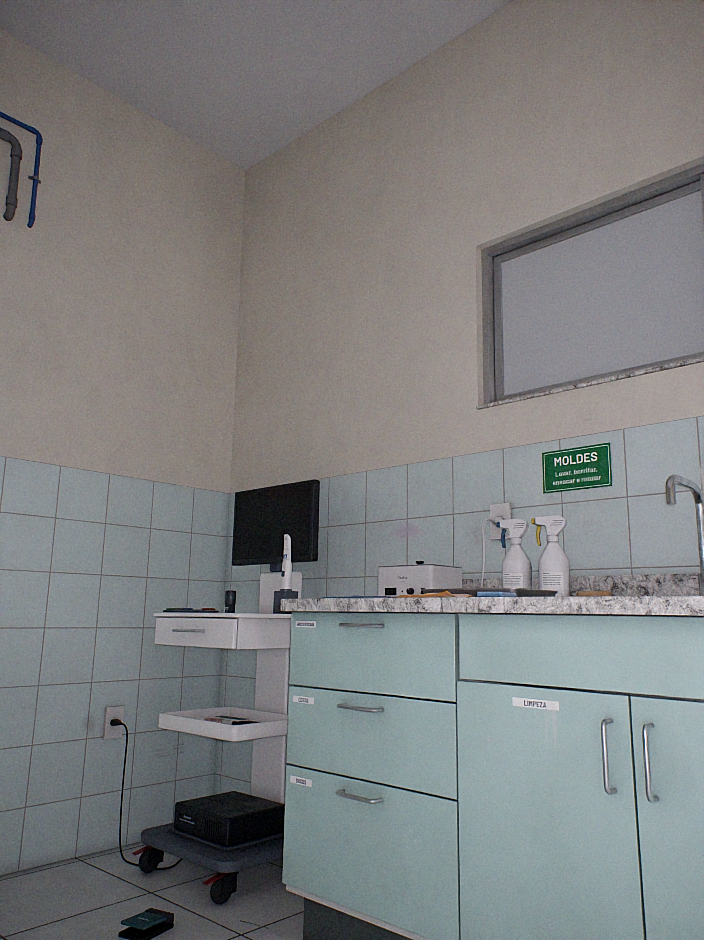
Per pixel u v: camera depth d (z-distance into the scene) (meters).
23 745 2.607
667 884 1.366
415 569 2.282
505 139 2.619
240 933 2.069
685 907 1.342
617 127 2.325
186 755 3.067
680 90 2.204
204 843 2.433
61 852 2.661
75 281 2.967
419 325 2.760
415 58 2.968
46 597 2.723
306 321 3.212
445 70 2.870
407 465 2.685
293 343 3.250
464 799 1.674
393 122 3.026
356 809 1.880
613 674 1.487
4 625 2.606
